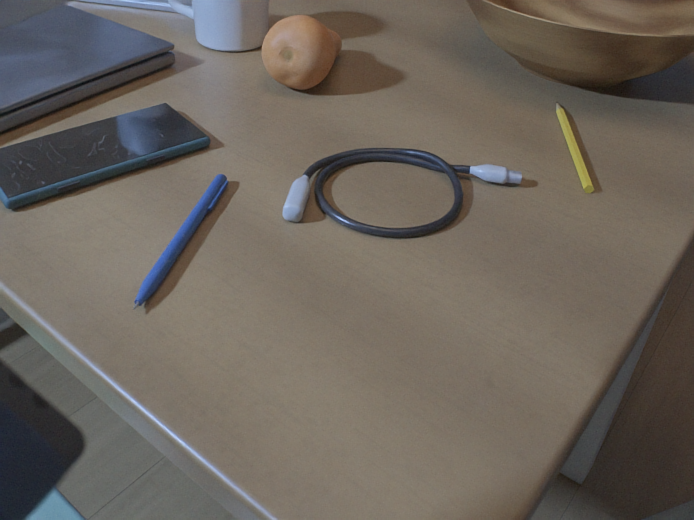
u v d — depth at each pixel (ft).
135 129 1.732
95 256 1.360
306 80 1.982
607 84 2.202
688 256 5.459
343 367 1.153
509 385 1.141
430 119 1.950
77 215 1.470
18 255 1.348
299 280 1.332
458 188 1.601
